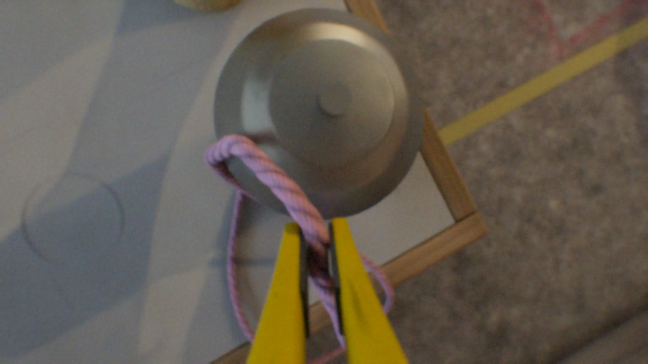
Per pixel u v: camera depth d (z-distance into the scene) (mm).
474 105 1203
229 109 126
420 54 1179
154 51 290
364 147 114
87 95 286
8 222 284
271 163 106
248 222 302
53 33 282
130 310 295
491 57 1203
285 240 99
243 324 296
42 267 287
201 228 299
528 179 1231
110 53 287
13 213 284
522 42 1212
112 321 294
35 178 285
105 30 286
